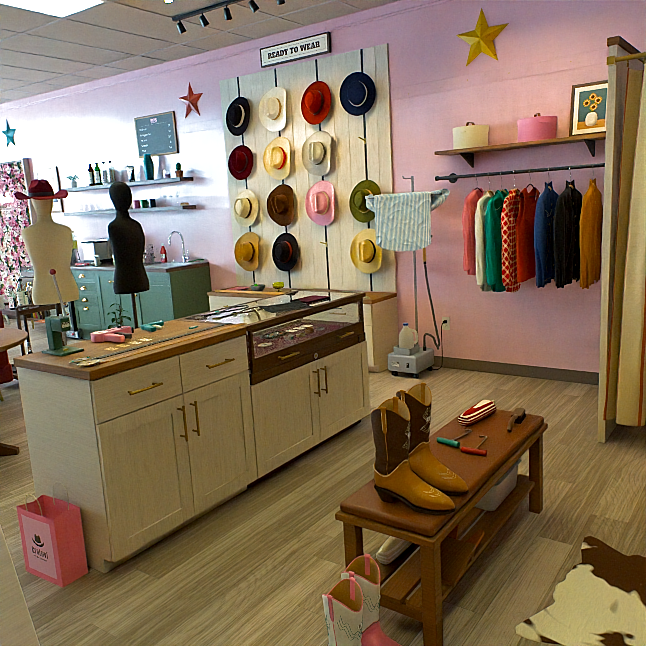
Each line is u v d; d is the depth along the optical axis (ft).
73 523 8.713
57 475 9.117
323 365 12.382
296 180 19.945
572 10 14.604
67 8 16.102
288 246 20.343
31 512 8.999
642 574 8.120
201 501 9.912
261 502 10.640
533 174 15.766
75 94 25.610
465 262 15.373
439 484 7.262
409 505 6.960
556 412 14.072
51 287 15.518
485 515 8.758
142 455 8.947
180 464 9.504
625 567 8.281
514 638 7.109
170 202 23.606
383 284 18.794
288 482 11.334
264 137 20.368
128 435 8.729
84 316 24.953
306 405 12.052
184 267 22.064
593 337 15.660
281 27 18.829
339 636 6.287
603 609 7.496
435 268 17.788
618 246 11.371
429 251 17.798
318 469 11.805
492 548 8.885
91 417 8.333
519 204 15.290
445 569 7.416
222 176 21.842
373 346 17.768
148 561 9.082
